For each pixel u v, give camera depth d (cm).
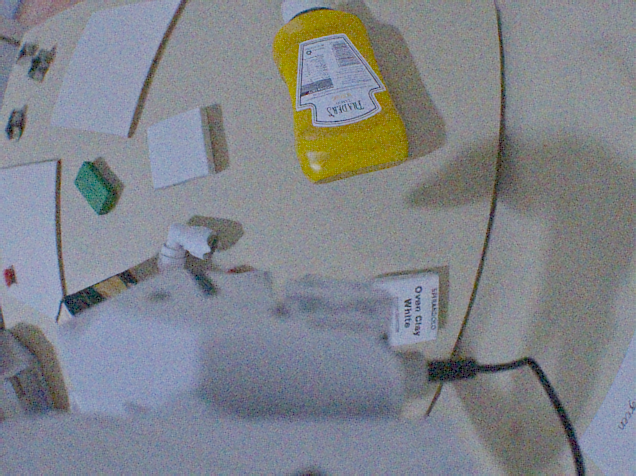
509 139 20.4
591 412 7.3
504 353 17.1
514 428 12.8
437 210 21.0
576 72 10.8
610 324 8.1
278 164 21.1
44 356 26.7
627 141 7.6
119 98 20.0
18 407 19.8
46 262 23.1
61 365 26.5
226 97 20.4
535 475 8.7
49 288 23.6
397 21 18.7
